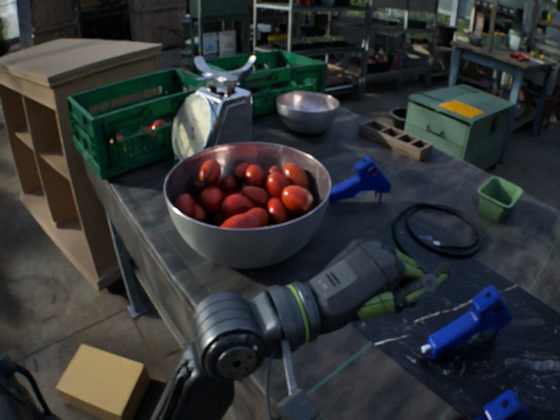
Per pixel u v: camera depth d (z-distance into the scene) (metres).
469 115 2.242
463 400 0.452
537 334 0.541
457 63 3.080
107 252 1.539
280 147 0.787
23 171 2.020
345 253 0.404
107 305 1.566
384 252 0.372
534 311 0.585
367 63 3.995
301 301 0.353
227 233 0.547
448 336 0.499
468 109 2.354
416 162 1.057
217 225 0.723
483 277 0.661
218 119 0.888
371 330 0.558
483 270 0.678
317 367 0.503
